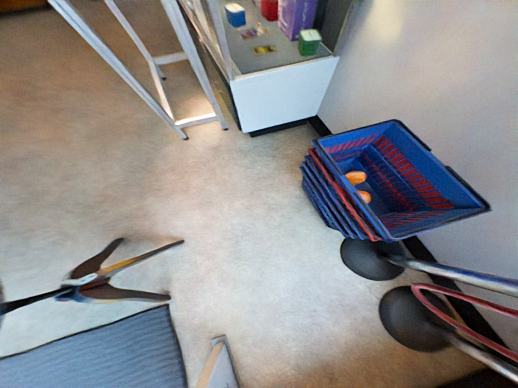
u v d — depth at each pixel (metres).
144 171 0.889
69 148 0.966
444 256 0.557
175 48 1.296
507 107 0.302
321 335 0.603
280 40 0.620
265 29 0.621
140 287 0.683
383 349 0.582
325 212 0.650
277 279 0.675
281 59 0.578
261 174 0.857
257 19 0.679
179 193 0.834
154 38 1.359
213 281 0.681
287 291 0.658
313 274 0.677
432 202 0.440
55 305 0.670
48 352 0.606
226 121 0.999
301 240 0.728
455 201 0.388
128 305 0.660
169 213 0.796
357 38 0.495
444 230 0.516
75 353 0.602
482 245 0.439
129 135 0.986
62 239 0.769
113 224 0.786
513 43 0.269
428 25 0.347
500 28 0.273
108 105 1.087
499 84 0.299
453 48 0.330
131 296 0.545
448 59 0.343
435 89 0.384
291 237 0.734
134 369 0.582
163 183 0.858
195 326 0.627
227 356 0.571
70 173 0.902
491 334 0.528
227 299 0.656
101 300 0.474
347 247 0.688
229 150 0.919
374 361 0.571
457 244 0.499
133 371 0.580
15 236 0.782
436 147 0.435
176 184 0.853
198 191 0.834
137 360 0.591
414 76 0.409
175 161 0.906
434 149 0.441
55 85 1.183
